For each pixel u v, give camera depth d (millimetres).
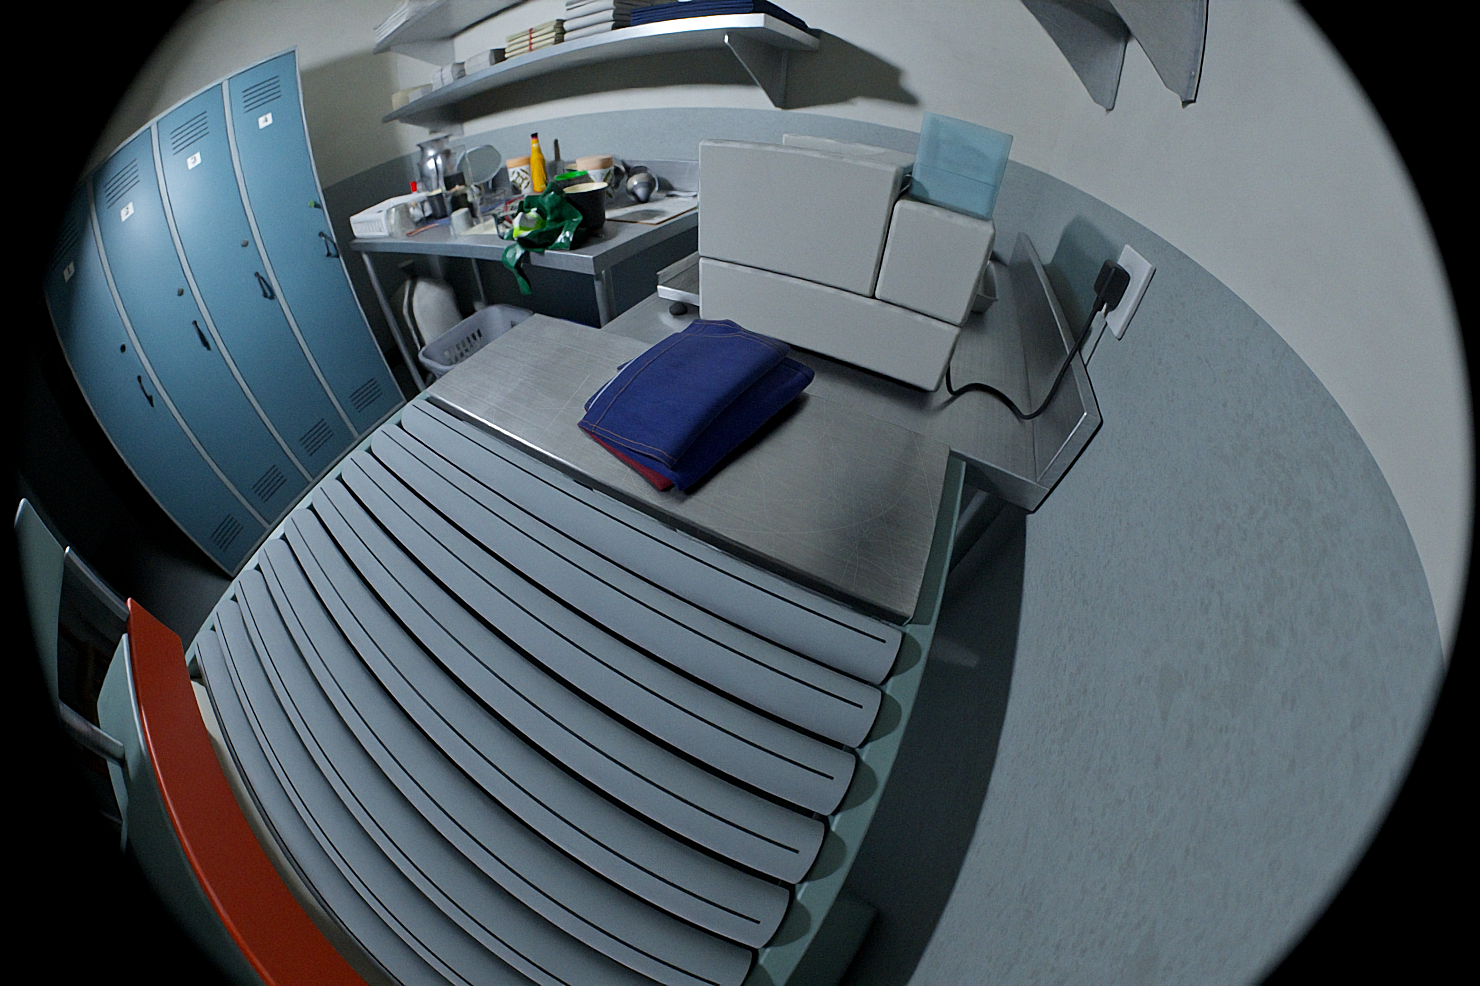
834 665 265
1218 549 132
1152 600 176
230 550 895
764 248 423
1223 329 151
